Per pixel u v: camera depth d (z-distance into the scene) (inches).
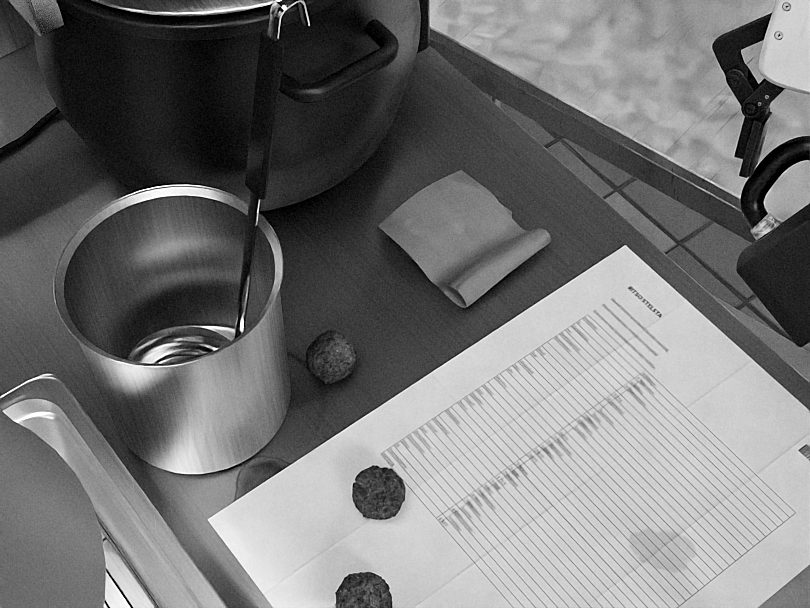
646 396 40.74
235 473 39.40
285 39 37.93
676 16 55.43
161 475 39.40
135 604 36.47
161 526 35.08
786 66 31.86
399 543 37.95
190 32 36.63
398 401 40.76
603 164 94.49
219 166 40.70
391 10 40.69
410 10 42.29
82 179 46.37
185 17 36.73
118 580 36.89
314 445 39.93
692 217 91.49
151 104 39.18
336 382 41.24
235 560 37.75
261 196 35.50
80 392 41.17
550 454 39.59
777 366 41.35
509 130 47.45
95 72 39.25
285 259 44.14
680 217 91.50
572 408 40.52
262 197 35.53
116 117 40.12
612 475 39.14
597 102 52.56
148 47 37.64
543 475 39.18
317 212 45.32
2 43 49.59
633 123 51.86
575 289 43.19
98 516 37.36
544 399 40.73
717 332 42.11
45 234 44.93
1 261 44.27
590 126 52.78
